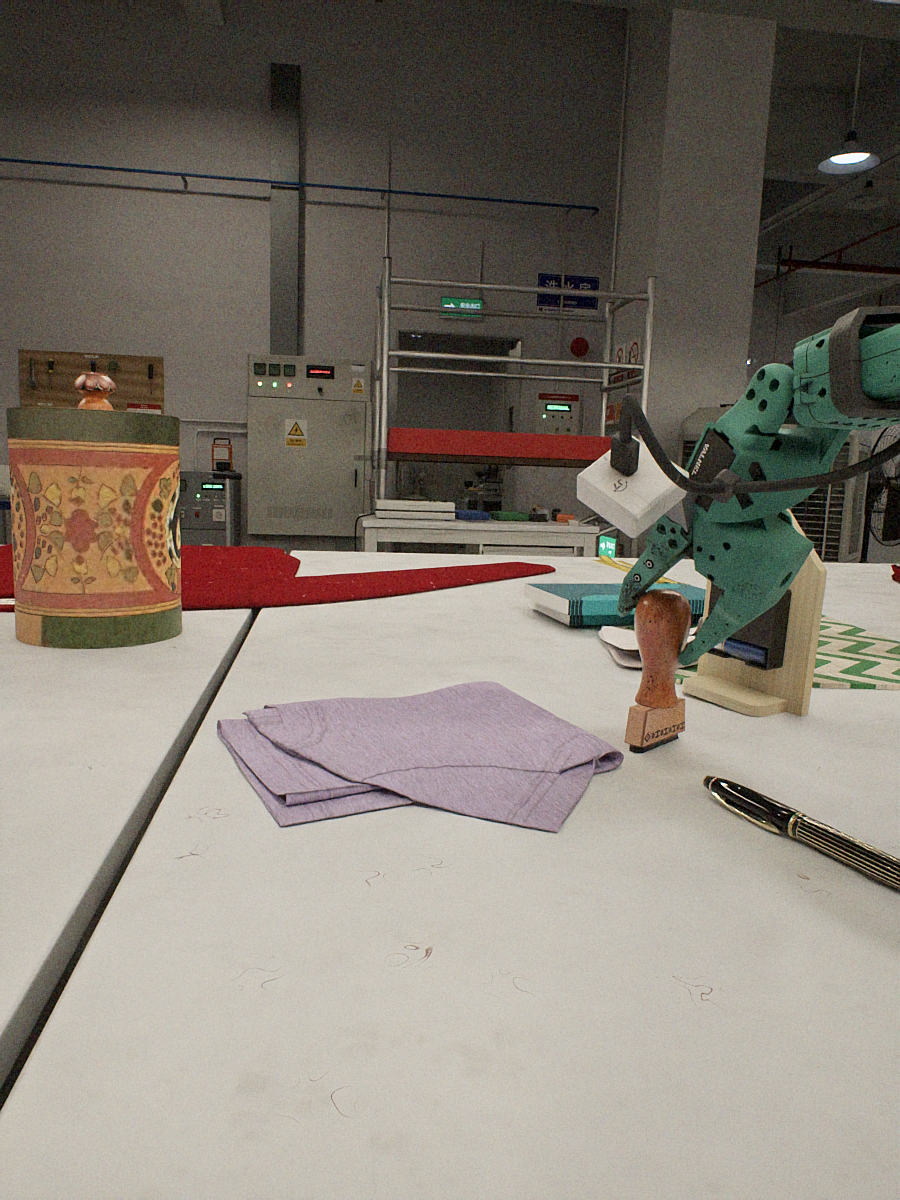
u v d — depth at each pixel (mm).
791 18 4582
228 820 374
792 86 8095
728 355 4857
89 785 408
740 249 4773
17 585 714
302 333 6282
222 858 338
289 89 5928
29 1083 213
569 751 461
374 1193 184
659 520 437
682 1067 227
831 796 429
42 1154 191
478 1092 215
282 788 401
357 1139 199
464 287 3941
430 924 294
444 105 6176
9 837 349
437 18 6080
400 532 3464
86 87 5843
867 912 313
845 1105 215
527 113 6262
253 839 356
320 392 6133
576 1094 216
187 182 6001
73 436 674
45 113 5833
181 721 515
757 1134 204
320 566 1348
